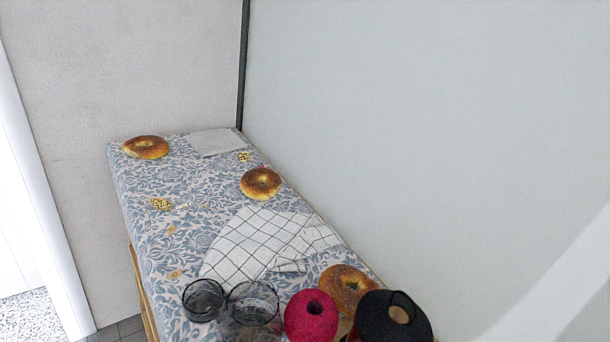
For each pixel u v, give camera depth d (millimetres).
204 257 559
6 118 700
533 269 381
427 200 486
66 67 719
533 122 353
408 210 520
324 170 689
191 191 703
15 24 637
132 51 773
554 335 376
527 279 389
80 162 845
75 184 868
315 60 643
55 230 894
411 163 498
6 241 1127
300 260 575
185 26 807
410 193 510
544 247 367
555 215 352
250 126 952
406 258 543
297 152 764
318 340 427
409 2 449
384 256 587
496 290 424
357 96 566
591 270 335
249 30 845
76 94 757
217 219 643
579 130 321
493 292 428
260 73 840
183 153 825
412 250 529
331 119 637
